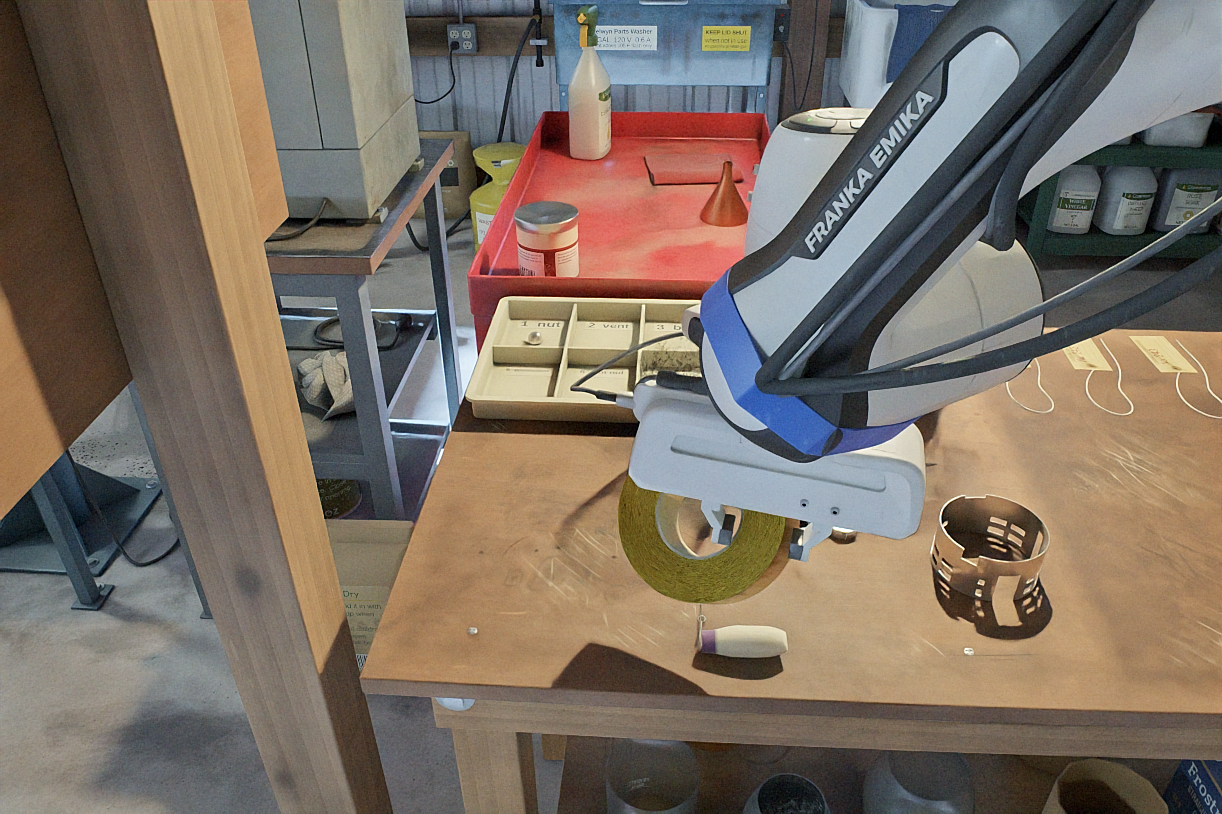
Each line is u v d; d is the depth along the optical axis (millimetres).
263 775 1556
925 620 762
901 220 329
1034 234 3152
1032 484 913
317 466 1643
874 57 2880
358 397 1551
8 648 1797
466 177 3587
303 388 1738
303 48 1351
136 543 2062
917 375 359
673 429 623
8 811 1493
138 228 640
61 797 1517
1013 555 826
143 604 1900
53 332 615
